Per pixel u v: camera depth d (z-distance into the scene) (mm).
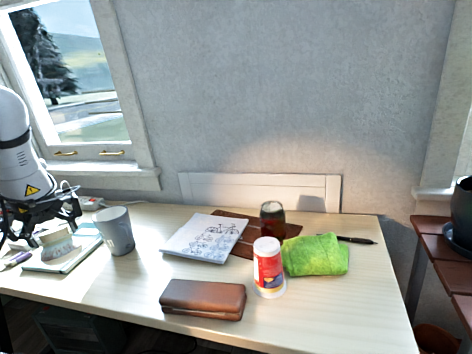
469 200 508
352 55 617
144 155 897
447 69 566
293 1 604
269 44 657
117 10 726
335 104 674
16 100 392
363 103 655
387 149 686
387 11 565
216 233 700
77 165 1038
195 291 496
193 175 874
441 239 604
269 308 490
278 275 502
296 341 427
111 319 1118
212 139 816
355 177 742
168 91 788
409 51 584
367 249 613
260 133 764
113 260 670
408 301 768
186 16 683
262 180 809
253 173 812
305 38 629
